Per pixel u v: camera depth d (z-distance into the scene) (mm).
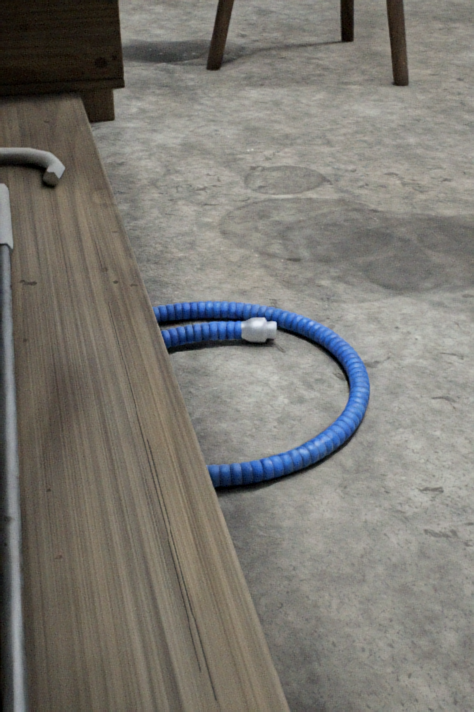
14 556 332
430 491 688
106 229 607
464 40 1963
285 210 1161
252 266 1022
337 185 1234
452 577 612
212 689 293
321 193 1210
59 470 389
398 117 1494
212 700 289
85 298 523
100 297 524
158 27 2101
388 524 658
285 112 1523
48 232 603
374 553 632
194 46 1934
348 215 1145
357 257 1039
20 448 402
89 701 289
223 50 1750
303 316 888
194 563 341
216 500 372
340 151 1353
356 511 670
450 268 1012
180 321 916
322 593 601
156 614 320
